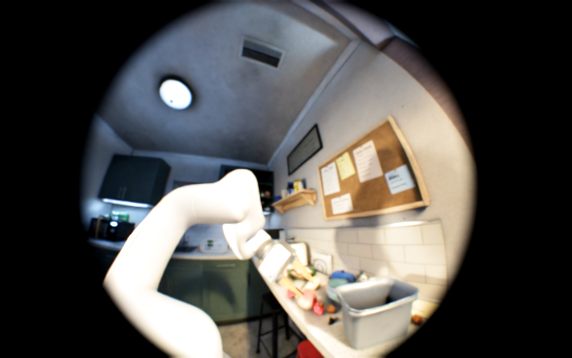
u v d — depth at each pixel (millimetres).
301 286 533
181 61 588
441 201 249
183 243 1388
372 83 483
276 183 1864
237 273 1157
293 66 745
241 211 189
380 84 442
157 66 556
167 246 153
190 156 1849
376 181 492
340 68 692
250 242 352
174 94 746
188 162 1828
